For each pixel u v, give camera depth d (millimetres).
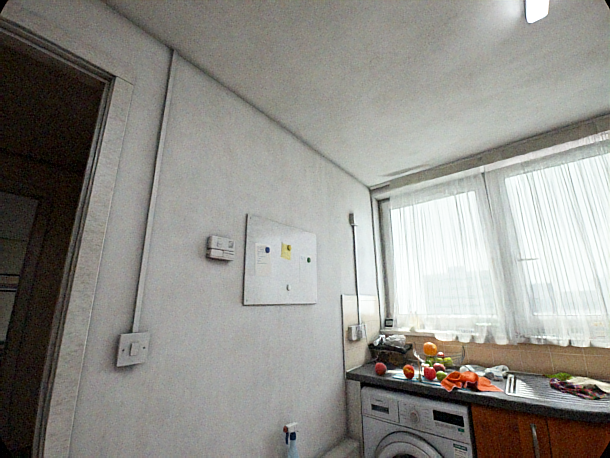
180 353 948
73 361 709
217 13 976
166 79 1076
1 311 4065
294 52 1140
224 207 1204
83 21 869
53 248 1929
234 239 1219
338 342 1735
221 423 1024
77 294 739
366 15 990
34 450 643
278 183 1523
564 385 1283
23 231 3852
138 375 835
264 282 1304
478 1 941
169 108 1067
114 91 900
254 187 1371
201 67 1204
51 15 799
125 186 895
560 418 1079
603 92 1353
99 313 783
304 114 1529
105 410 756
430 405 1367
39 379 1759
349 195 2197
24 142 1725
